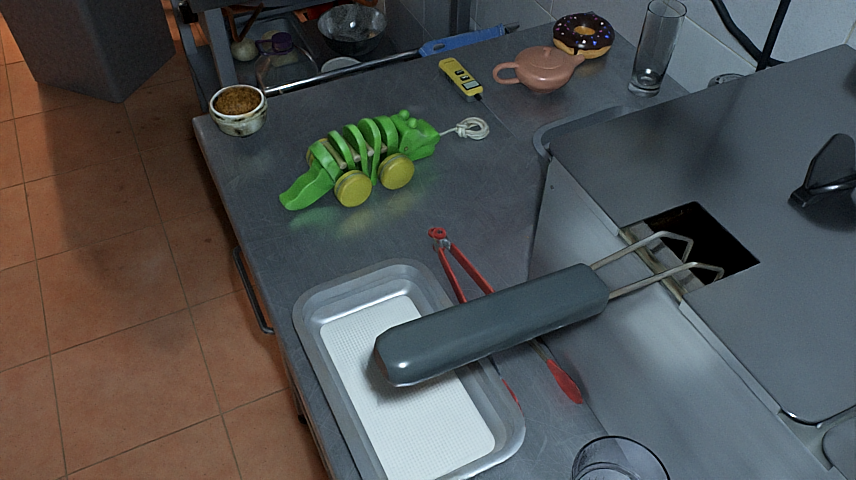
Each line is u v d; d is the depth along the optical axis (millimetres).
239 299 1909
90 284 1944
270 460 1607
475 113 1050
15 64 2625
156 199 2162
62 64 2406
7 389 1730
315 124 1032
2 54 2666
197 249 2028
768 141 618
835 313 496
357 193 901
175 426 1663
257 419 1674
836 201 569
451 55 1150
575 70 1122
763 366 468
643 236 547
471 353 451
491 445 697
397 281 816
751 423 488
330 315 796
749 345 478
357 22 2331
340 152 886
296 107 1059
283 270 849
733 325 489
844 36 884
